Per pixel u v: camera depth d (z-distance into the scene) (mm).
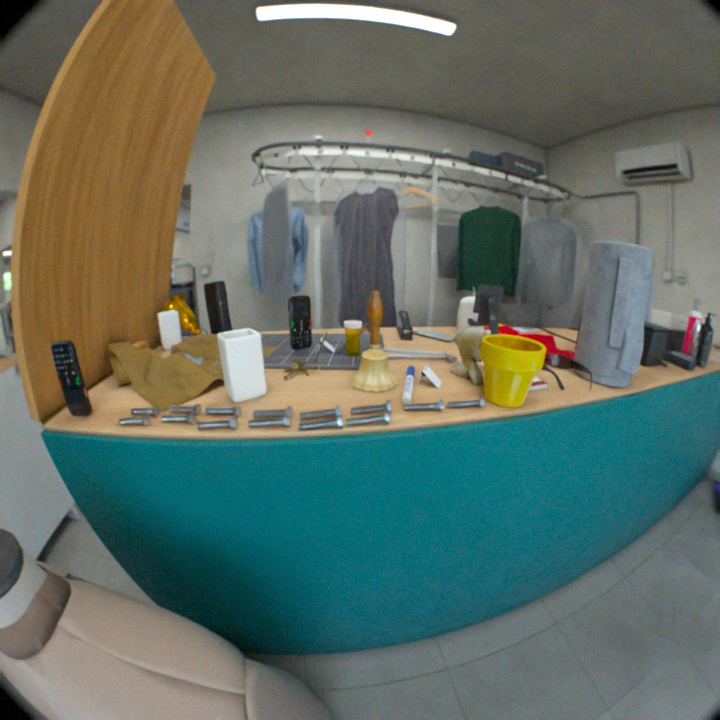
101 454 288
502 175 1772
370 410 392
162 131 446
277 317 2688
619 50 594
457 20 866
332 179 2341
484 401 432
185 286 4463
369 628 568
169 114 437
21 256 192
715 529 667
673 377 525
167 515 340
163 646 153
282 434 341
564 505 512
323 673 553
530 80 1329
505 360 376
